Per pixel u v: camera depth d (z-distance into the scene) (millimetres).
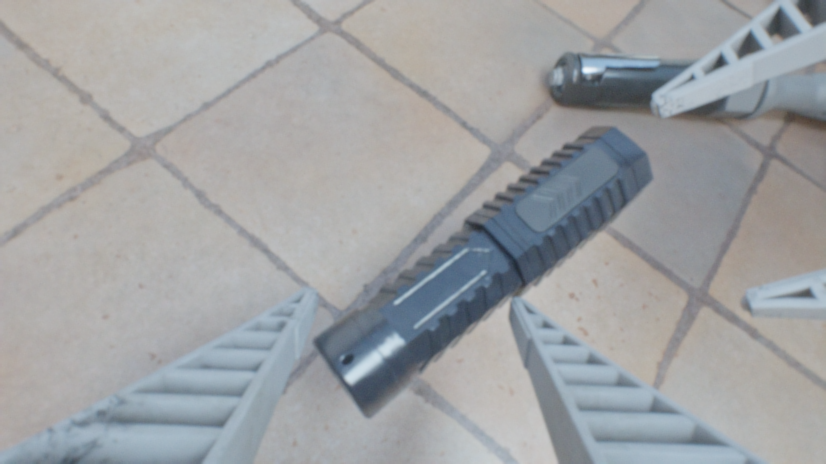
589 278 274
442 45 338
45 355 206
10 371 201
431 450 217
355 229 260
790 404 261
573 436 105
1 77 262
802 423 257
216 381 114
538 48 355
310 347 228
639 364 255
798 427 256
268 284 238
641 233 295
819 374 273
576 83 308
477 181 290
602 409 119
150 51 289
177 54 291
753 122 363
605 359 134
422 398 227
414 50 330
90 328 214
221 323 225
